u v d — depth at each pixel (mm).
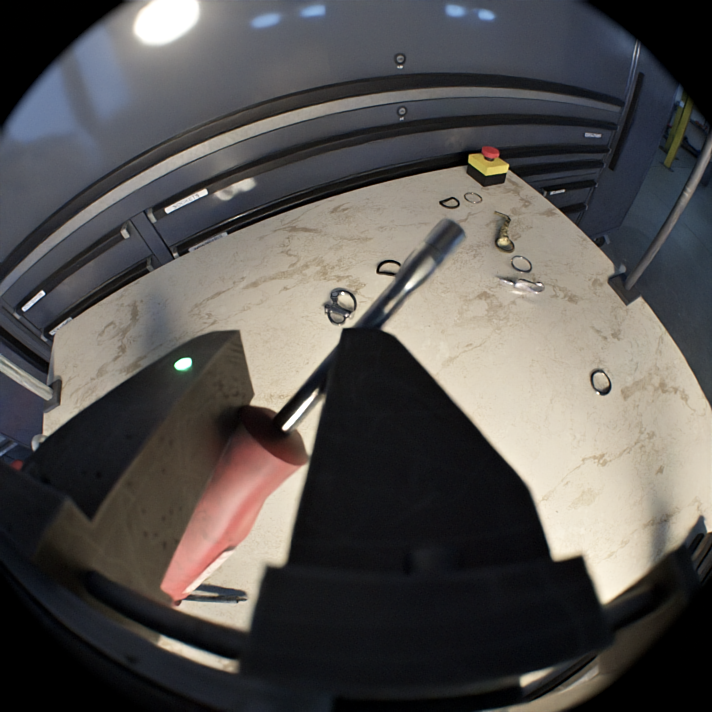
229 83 393
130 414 57
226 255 560
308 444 375
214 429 77
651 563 227
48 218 382
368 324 92
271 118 489
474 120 609
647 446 313
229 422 86
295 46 376
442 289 473
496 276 479
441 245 90
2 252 352
